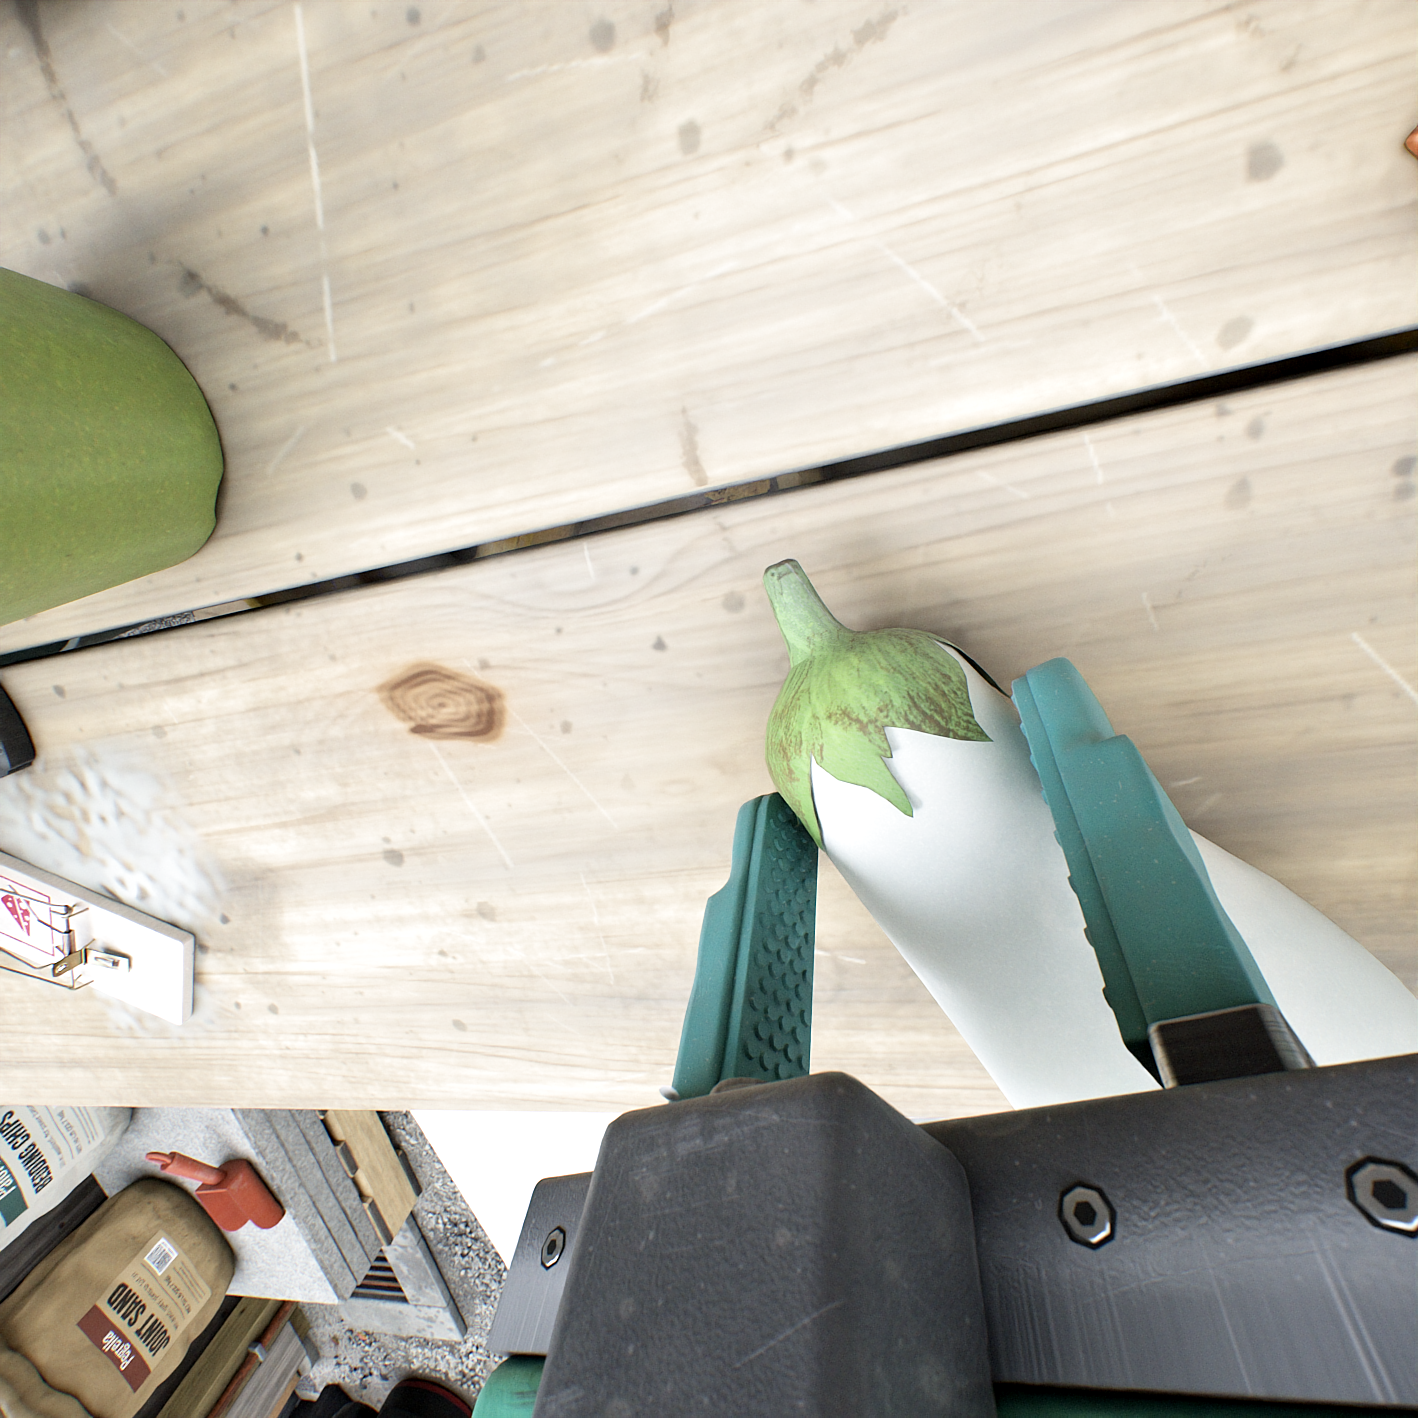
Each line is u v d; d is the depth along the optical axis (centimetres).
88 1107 119.2
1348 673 15.4
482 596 19.0
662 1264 5.7
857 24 13.3
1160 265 13.6
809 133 14.0
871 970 20.5
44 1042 30.6
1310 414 13.9
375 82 15.3
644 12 13.9
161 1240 128.3
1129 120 13.0
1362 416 13.8
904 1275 5.1
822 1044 21.9
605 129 14.7
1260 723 16.1
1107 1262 5.5
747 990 12.2
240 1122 125.6
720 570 17.4
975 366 14.8
